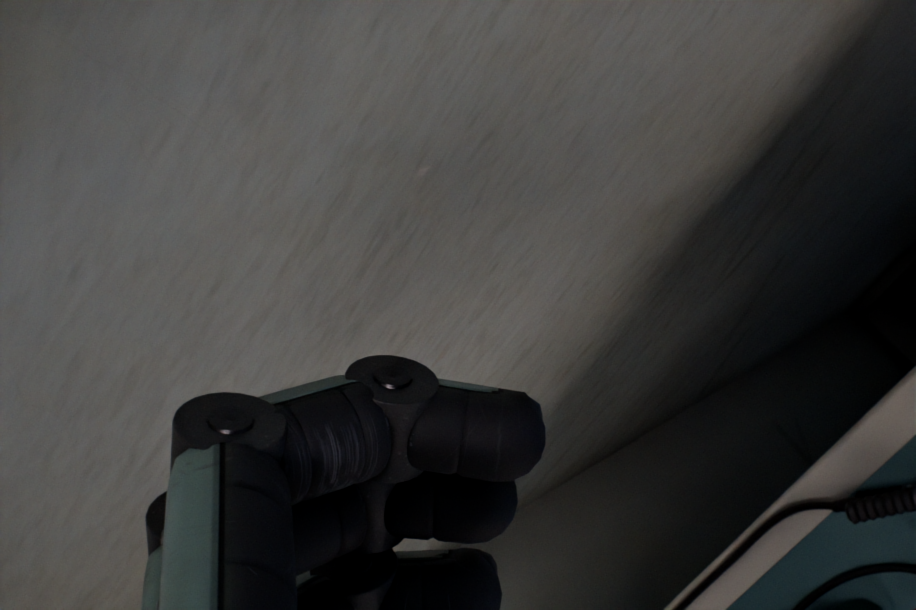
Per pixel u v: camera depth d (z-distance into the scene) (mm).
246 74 311
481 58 387
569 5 400
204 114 312
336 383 200
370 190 403
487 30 376
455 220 468
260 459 180
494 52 390
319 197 384
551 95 442
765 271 933
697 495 1098
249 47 303
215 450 180
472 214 475
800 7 548
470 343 590
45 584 465
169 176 321
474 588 219
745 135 637
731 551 640
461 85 391
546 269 583
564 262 594
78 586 488
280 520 173
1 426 358
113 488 442
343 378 202
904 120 865
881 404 575
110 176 305
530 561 958
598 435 974
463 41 371
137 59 279
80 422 389
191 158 322
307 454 190
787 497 614
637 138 534
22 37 251
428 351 558
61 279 323
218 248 366
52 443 386
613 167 541
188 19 281
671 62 495
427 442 201
